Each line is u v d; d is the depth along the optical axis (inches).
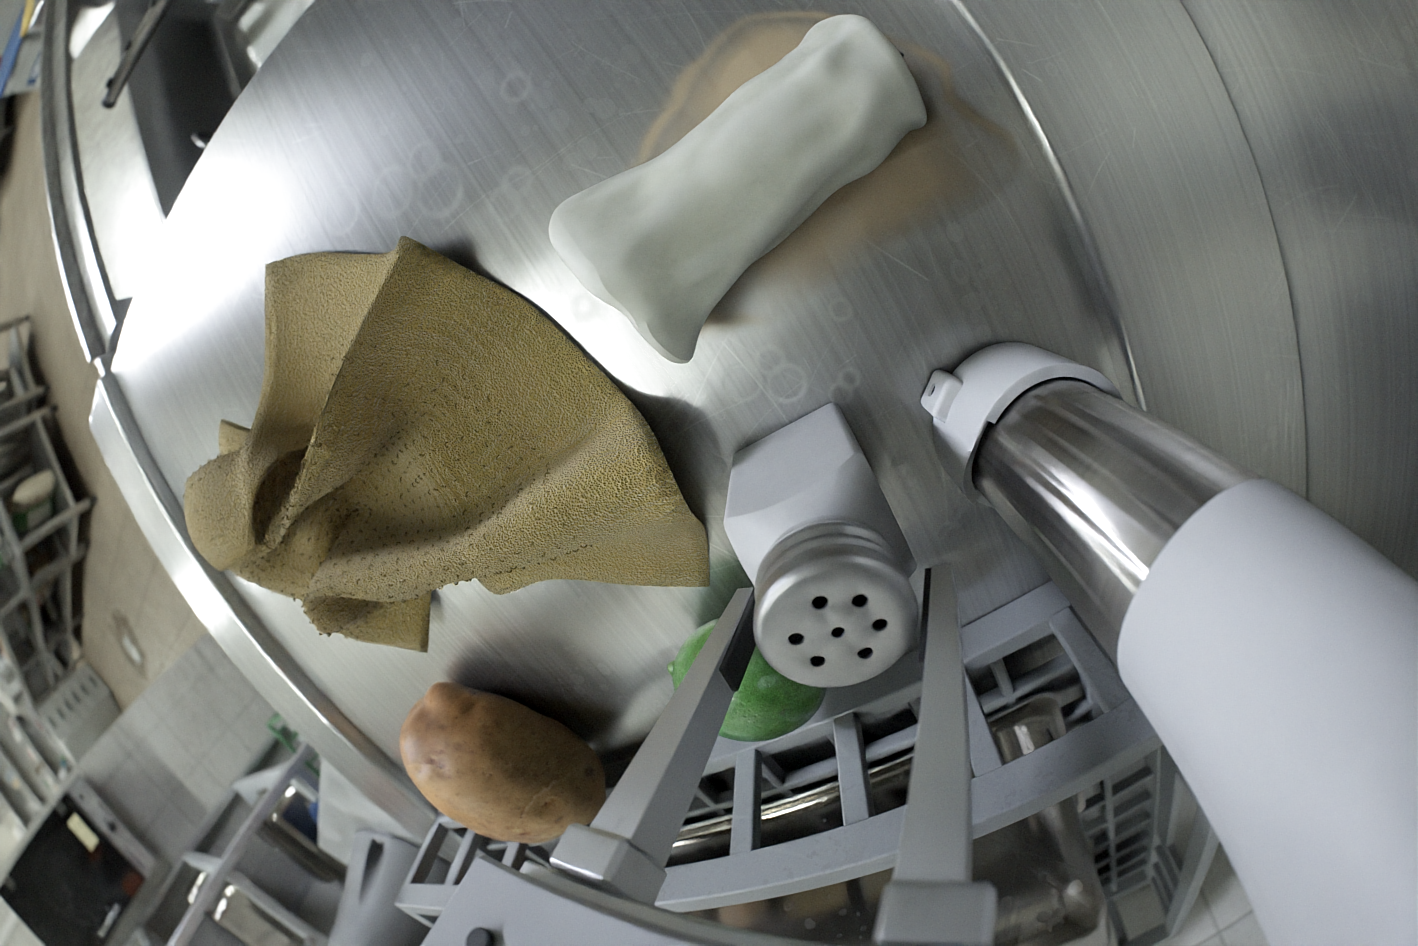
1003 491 5.62
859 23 4.33
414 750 8.61
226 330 7.81
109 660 85.22
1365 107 2.00
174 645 69.88
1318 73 2.48
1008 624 8.44
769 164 4.91
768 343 7.47
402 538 7.87
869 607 4.58
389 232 7.06
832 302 7.17
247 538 6.79
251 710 54.13
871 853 6.26
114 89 6.71
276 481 7.50
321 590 6.98
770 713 7.45
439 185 6.76
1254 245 5.42
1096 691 6.28
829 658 4.83
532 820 8.41
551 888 3.03
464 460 7.99
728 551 8.82
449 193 6.81
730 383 7.73
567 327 7.56
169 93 9.90
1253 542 2.27
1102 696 6.12
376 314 6.39
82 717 78.76
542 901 2.90
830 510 5.33
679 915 2.96
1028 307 6.91
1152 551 3.06
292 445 7.43
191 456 9.11
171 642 69.74
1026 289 6.81
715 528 8.67
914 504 8.27
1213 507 2.71
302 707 11.41
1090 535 3.82
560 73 6.06
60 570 54.00
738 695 7.44
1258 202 5.10
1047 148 5.55
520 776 8.63
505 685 10.58
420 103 6.21
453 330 7.45
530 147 6.52
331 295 7.38
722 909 9.05
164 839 30.64
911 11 5.37
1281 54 2.92
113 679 90.63
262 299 7.54
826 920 7.77
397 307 6.62
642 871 3.59
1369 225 3.06
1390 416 3.93
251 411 8.48
